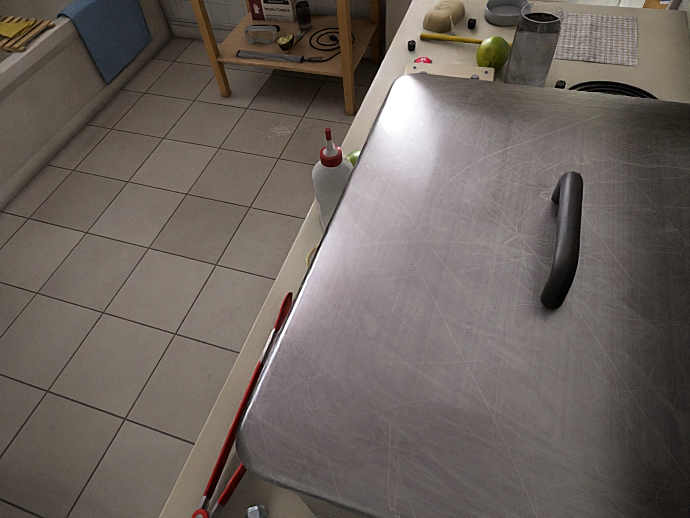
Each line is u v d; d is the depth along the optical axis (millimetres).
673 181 306
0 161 2024
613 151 326
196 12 2088
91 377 1558
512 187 314
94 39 2317
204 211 1964
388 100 392
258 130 2251
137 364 1572
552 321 255
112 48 2432
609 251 278
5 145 2030
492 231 294
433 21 951
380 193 324
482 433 224
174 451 1394
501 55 821
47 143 2215
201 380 1519
